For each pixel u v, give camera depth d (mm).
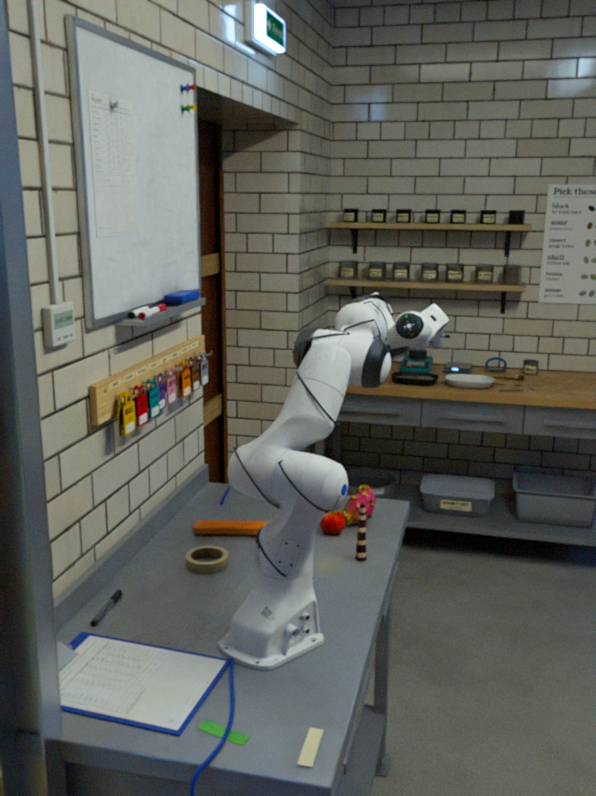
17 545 1254
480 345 4178
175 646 1586
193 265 2281
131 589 1812
